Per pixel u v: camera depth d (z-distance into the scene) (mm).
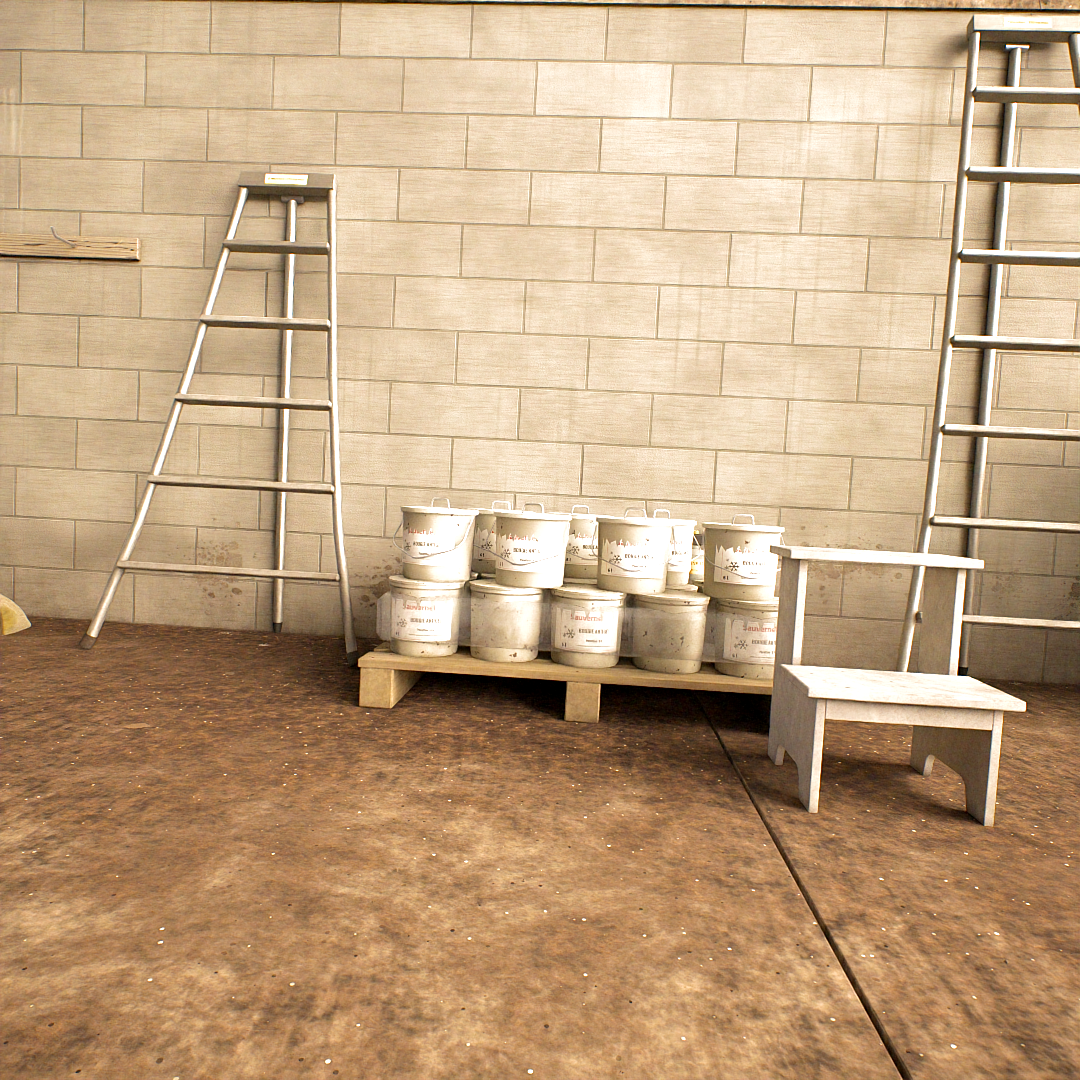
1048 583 2753
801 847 1293
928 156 2699
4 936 925
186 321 2901
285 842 1209
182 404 2638
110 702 1915
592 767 1631
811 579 2806
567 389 2824
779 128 2726
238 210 2765
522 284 2813
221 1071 730
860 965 960
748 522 2809
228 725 1782
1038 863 1280
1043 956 1003
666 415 2806
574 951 957
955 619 1591
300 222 2853
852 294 2741
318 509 2908
